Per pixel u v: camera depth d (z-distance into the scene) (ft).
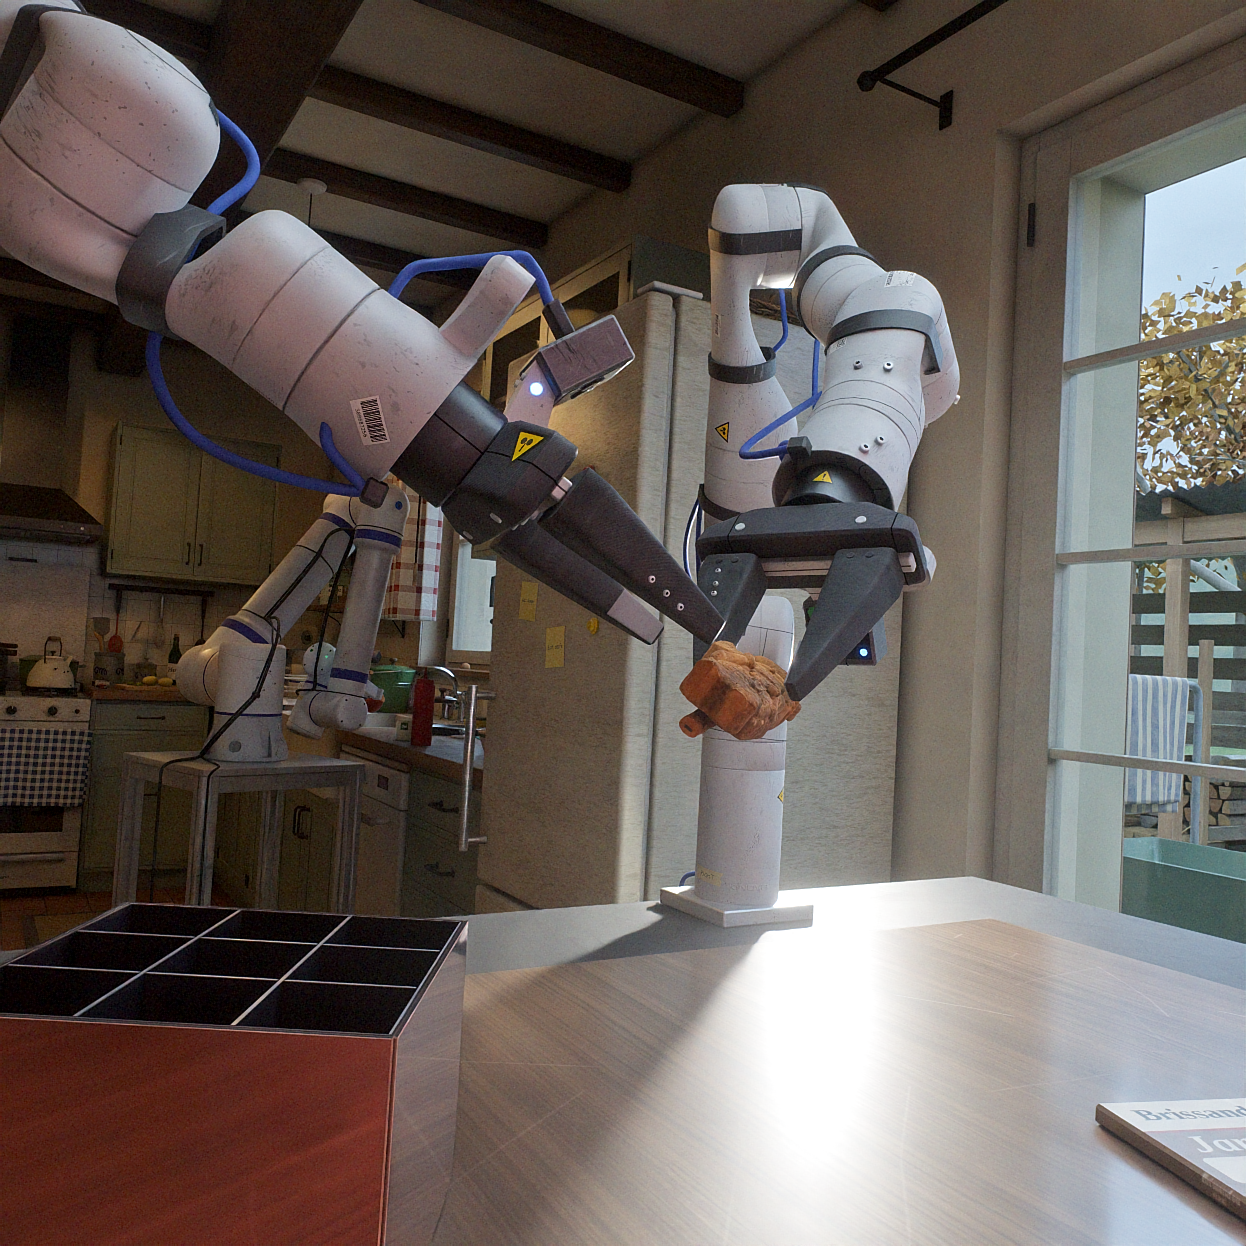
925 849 6.749
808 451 2.035
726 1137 1.972
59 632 17.175
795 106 8.454
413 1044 1.317
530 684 6.968
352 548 9.918
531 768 6.867
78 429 17.456
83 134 1.368
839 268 2.657
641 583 1.495
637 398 6.047
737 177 9.074
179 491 17.218
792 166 8.432
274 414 19.031
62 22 1.387
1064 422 6.369
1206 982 3.232
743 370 3.342
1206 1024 2.817
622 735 5.928
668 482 6.098
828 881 6.624
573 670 6.472
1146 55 5.814
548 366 1.598
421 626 14.892
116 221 1.434
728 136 9.236
